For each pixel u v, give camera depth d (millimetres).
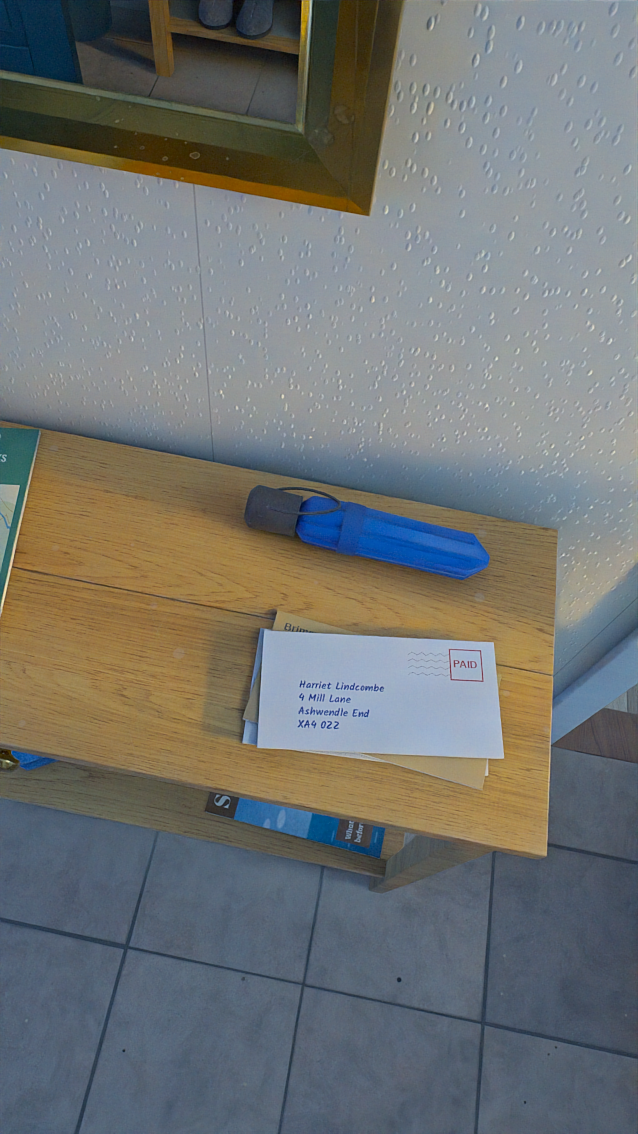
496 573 786
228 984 1290
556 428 710
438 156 503
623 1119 1240
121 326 700
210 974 1295
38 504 788
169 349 715
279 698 699
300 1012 1279
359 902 1363
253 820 1221
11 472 795
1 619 726
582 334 609
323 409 749
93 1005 1263
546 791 685
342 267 596
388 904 1365
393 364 677
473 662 729
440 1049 1267
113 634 727
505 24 428
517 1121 1229
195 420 803
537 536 811
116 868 1362
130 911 1332
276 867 1381
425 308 616
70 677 704
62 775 1238
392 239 565
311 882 1373
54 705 691
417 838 971
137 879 1356
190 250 609
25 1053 1226
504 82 455
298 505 753
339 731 689
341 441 788
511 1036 1284
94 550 767
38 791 1224
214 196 561
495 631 755
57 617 731
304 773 678
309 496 815
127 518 787
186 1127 1195
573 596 980
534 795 683
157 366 739
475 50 443
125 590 749
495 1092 1245
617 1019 1305
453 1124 1220
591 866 1420
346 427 767
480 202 526
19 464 800
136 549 771
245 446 827
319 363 694
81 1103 1201
